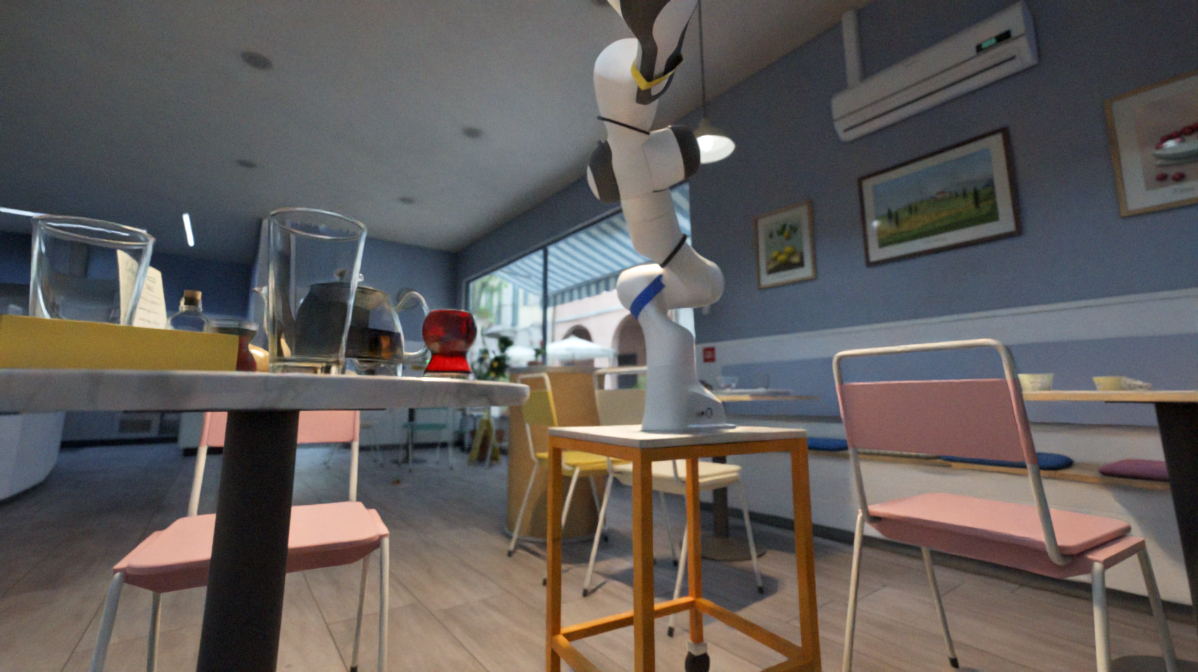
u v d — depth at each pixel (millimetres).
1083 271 2211
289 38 3407
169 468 5061
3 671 1341
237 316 8971
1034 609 1708
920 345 1006
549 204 6107
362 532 961
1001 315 2416
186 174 5487
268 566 532
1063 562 876
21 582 1983
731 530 2715
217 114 4323
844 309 3055
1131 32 2174
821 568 2096
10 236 7471
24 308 6921
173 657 1395
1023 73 2451
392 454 6396
